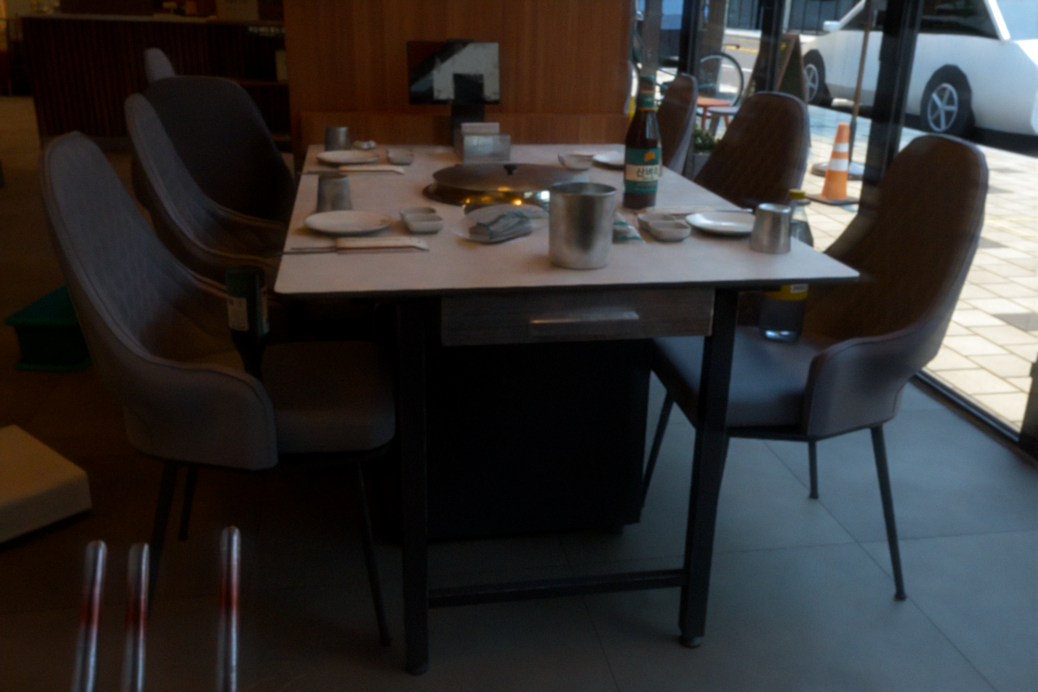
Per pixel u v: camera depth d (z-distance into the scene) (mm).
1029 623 1870
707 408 1597
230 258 2138
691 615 1740
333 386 1706
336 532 2115
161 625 1797
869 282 1988
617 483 2058
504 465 1994
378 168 2225
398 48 2666
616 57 2781
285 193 2914
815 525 2193
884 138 3158
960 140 1795
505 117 2701
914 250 1850
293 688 1643
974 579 2006
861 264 2037
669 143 3246
